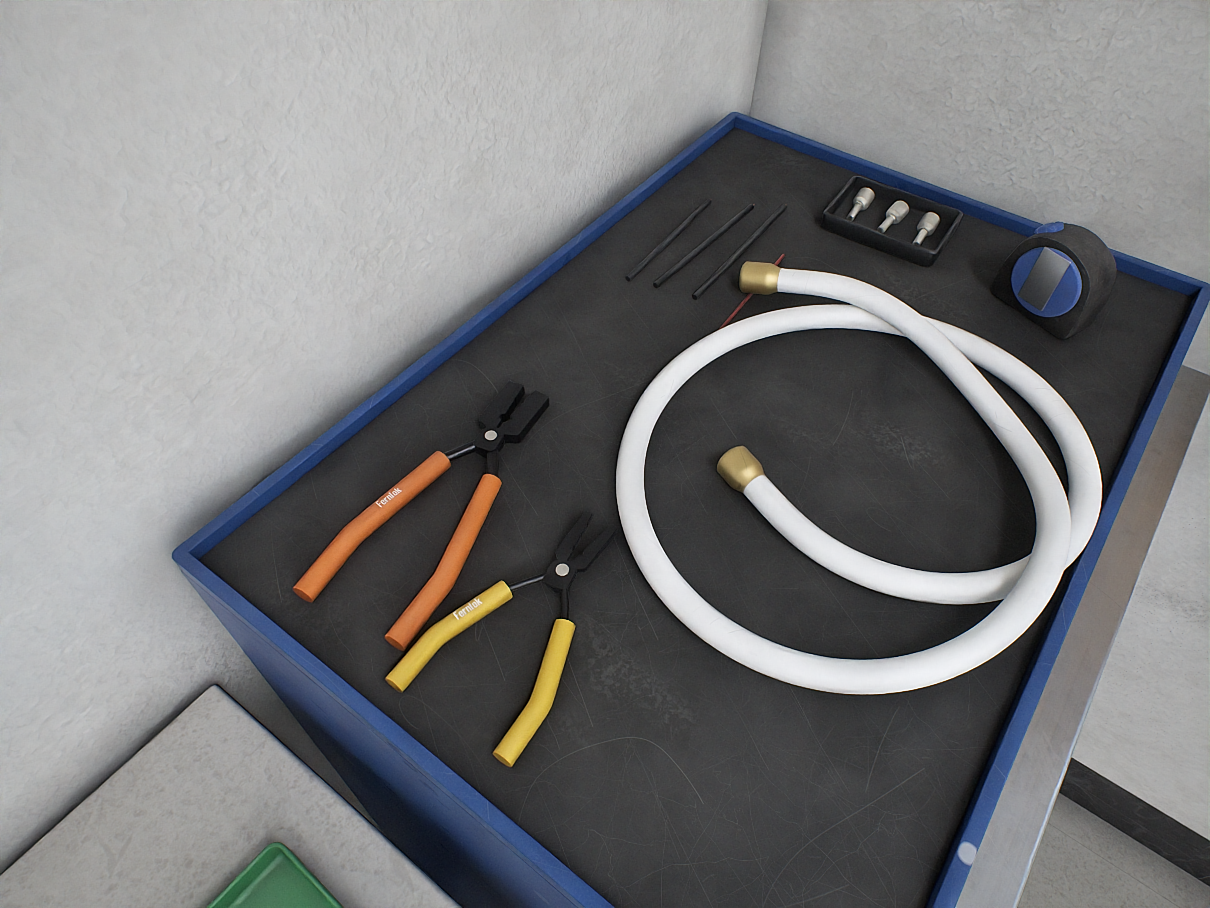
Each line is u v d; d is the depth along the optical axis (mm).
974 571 488
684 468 532
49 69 328
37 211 348
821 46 790
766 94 856
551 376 582
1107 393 583
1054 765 450
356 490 516
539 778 408
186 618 541
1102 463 542
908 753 419
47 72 328
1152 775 1174
